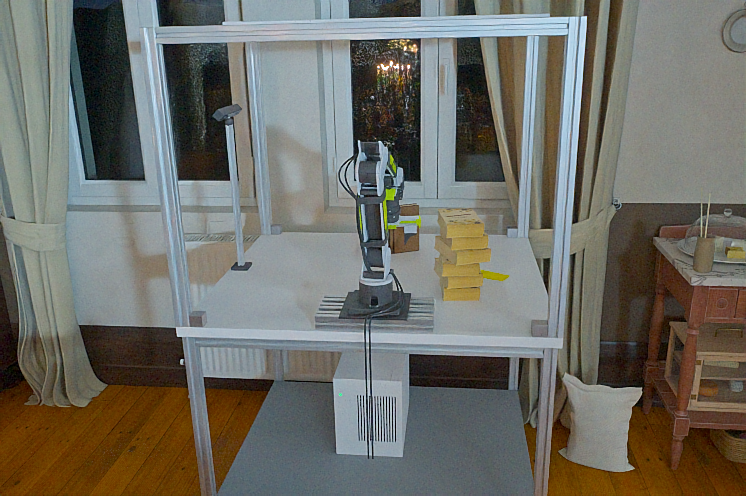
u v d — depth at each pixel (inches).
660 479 102.98
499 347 71.61
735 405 104.02
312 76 111.39
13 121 112.35
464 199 119.79
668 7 101.88
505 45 105.01
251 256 97.84
